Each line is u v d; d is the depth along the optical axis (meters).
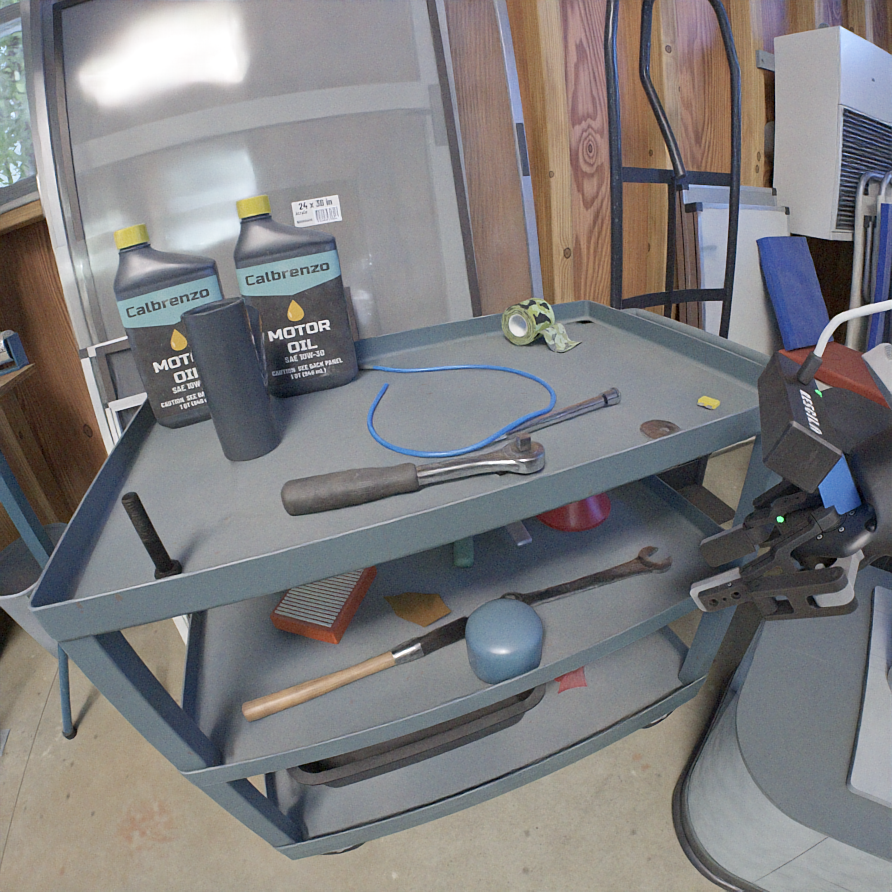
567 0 0.973
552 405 0.443
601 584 0.518
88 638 0.240
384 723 0.370
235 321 0.366
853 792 0.325
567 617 0.491
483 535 0.628
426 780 0.544
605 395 0.434
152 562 0.297
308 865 0.555
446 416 0.456
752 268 1.260
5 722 0.720
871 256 1.191
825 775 0.353
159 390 0.470
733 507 1.208
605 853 0.541
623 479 0.328
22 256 0.863
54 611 0.220
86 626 0.232
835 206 1.104
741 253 1.232
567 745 0.568
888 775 0.319
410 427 0.443
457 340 0.664
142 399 0.773
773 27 1.130
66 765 0.661
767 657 0.503
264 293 0.477
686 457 0.344
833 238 1.157
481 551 0.600
